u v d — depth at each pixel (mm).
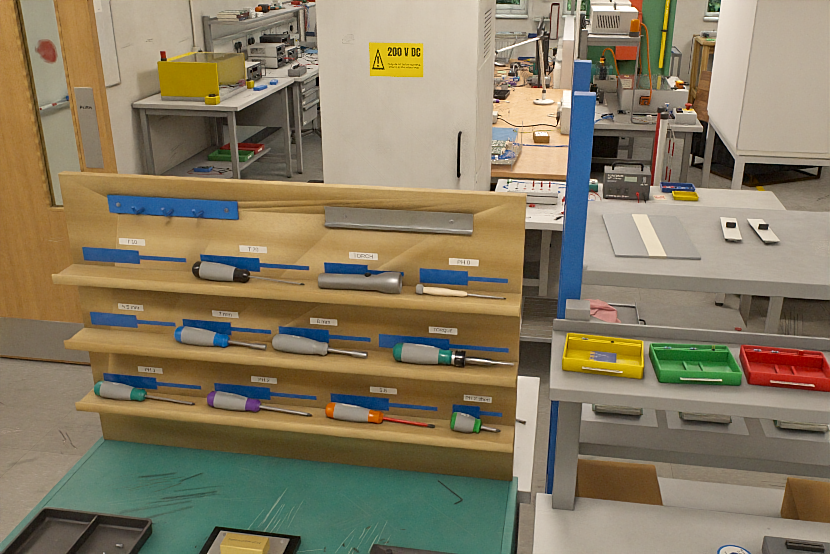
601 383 1225
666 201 3485
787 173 6908
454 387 1475
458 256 1380
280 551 1331
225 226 1434
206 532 1399
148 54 5775
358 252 1409
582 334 1327
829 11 3791
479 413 1486
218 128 6895
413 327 1445
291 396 1542
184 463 1583
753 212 1726
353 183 3221
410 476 1544
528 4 9726
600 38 4767
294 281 1435
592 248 1528
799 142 4027
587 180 1369
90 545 1365
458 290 1398
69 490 1506
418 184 3177
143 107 5575
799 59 3889
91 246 1496
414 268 1402
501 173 3929
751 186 6526
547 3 9685
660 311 3794
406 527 1410
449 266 1390
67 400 3535
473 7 2899
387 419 1485
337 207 1377
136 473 1554
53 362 3851
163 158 6090
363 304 1368
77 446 3215
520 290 1384
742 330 3609
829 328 4172
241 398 1522
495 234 1354
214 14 6807
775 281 1381
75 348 1503
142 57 5696
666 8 6230
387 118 3101
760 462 1510
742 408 1173
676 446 1546
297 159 6877
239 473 1553
